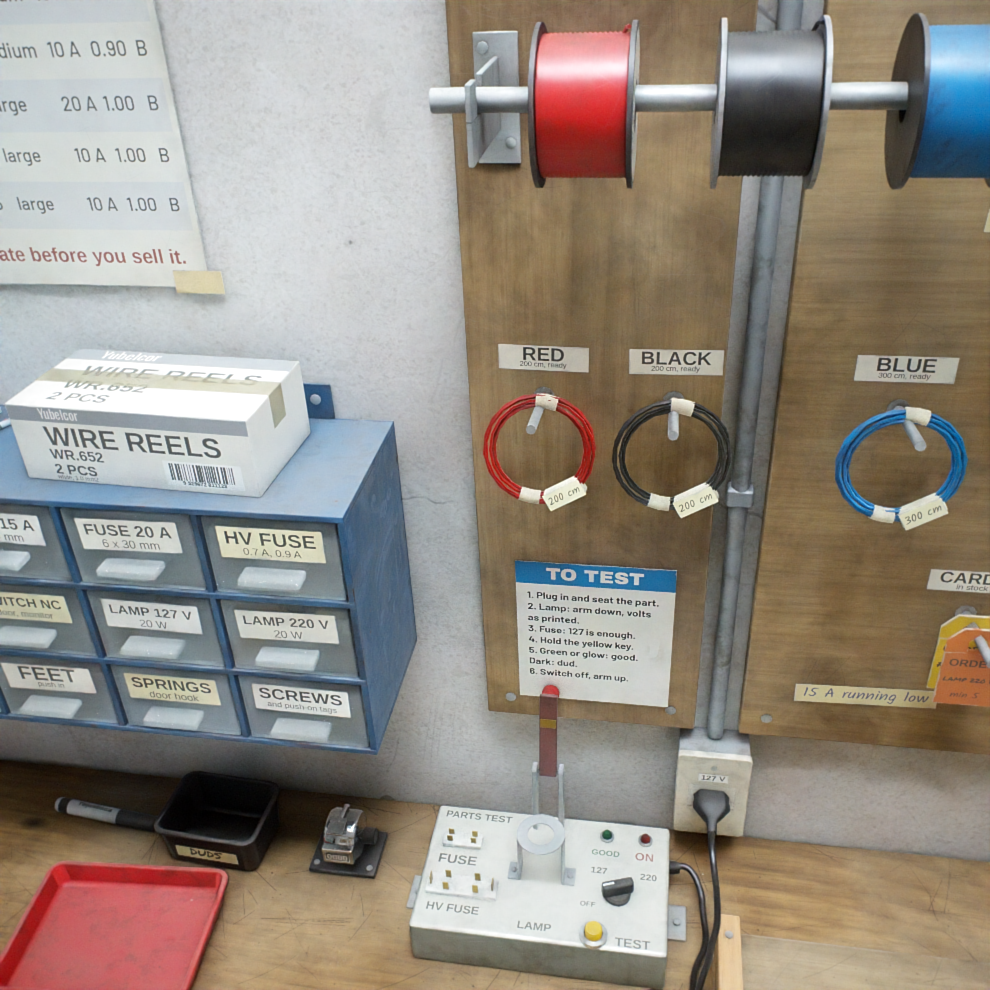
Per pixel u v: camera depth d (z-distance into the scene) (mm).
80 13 757
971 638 849
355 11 730
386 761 1152
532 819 1001
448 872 1008
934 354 770
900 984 948
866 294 754
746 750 1015
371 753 903
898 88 599
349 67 751
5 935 1045
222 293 861
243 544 800
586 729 1073
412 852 1113
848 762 1038
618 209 751
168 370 844
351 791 1189
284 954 1014
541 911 981
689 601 932
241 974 997
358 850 1090
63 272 876
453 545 972
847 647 931
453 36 705
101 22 758
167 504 794
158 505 793
